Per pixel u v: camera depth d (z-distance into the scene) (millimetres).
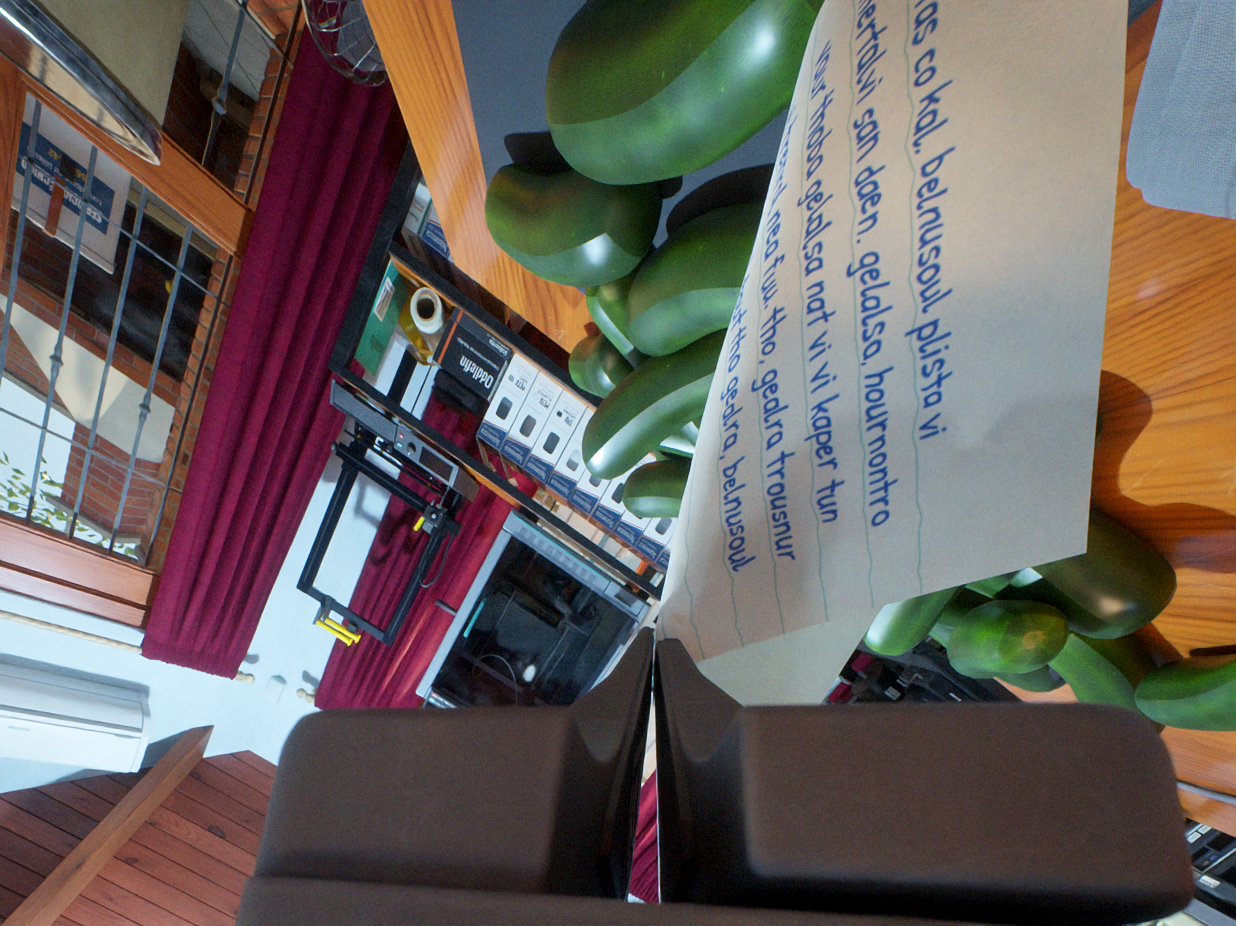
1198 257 181
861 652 2400
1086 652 406
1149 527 306
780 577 113
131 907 2385
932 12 85
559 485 1644
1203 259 181
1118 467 281
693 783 59
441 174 443
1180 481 265
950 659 405
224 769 2776
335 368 1530
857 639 133
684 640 122
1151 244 186
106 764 2319
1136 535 318
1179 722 370
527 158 346
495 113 326
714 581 117
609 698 94
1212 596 324
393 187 1369
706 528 116
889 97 89
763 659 139
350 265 1780
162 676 2409
